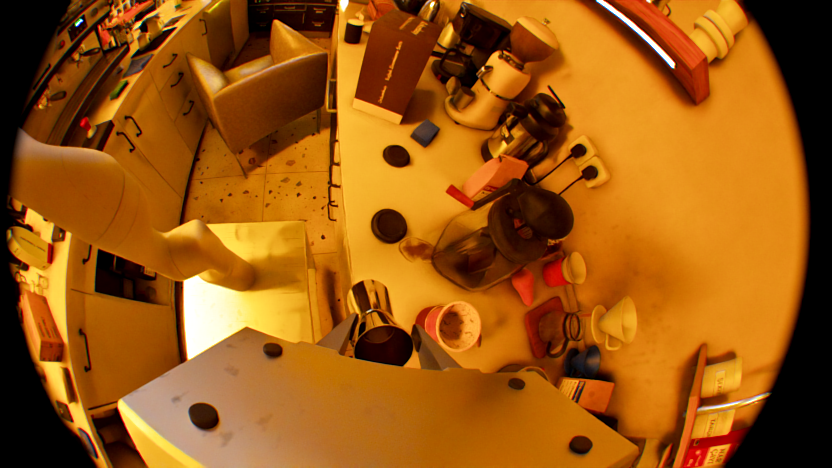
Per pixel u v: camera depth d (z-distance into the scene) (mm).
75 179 51
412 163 686
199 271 289
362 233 551
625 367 447
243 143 1082
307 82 1120
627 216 503
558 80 657
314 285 1145
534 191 341
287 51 1064
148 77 522
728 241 197
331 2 1792
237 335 55
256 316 519
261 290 551
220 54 1264
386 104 667
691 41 120
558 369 575
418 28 501
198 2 731
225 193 1262
